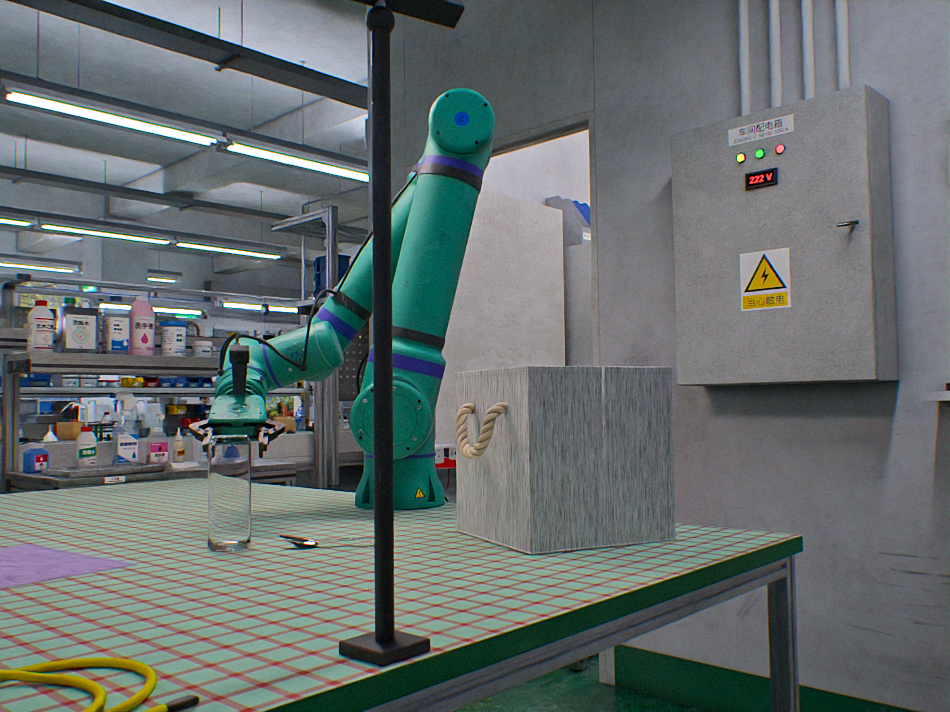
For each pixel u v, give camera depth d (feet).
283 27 16.889
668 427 4.482
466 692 2.639
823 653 8.154
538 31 10.897
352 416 5.377
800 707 8.281
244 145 17.111
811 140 7.778
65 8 13.534
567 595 3.237
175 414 20.803
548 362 14.643
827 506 8.167
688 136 8.668
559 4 10.667
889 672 7.735
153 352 9.823
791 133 7.912
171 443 10.729
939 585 7.468
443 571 3.729
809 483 8.295
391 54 12.948
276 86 20.010
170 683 2.267
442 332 5.607
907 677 7.628
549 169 16.039
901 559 7.691
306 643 2.631
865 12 8.050
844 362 7.515
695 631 9.106
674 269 8.738
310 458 12.223
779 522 8.494
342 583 3.506
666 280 9.478
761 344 8.058
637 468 4.382
